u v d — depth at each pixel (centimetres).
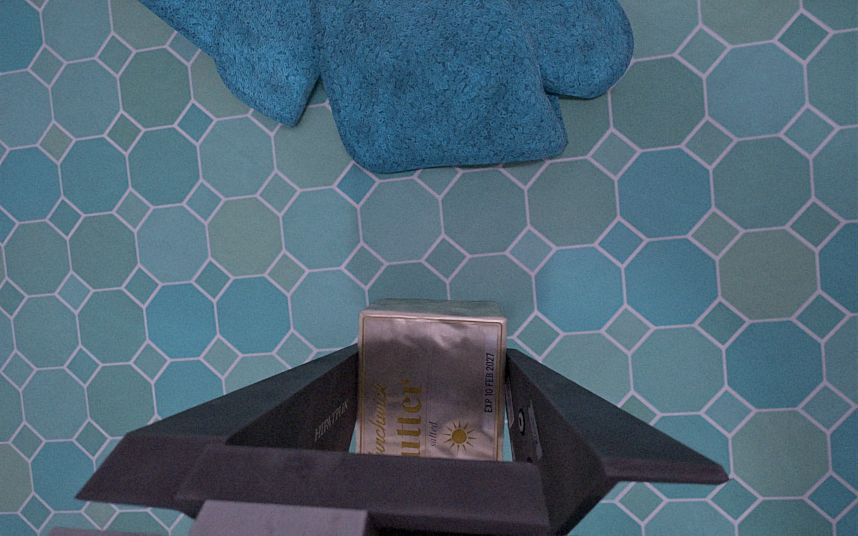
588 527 16.0
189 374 17.7
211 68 17.0
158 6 13.8
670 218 15.2
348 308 16.7
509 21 12.3
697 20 14.8
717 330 15.1
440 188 16.1
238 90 15.4
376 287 16.6
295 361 17.1
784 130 14.6
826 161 14.5
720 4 14.7
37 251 18.3
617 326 15.5
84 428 18.4
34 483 18.8
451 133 14.2
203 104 17.1
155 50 17.2
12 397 18.8
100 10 17.5
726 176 14.9
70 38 17.7
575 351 15.8
